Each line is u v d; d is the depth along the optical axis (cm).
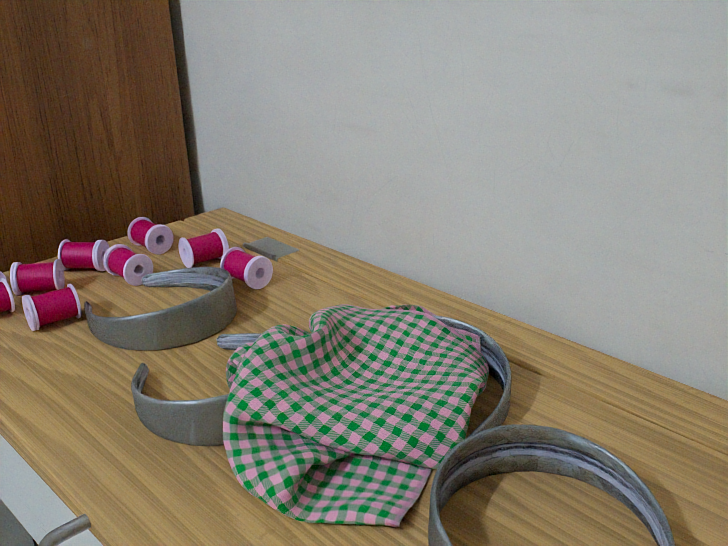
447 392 56.1
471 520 49.1
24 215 95.5
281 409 53.2
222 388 64.1
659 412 59.0
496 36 68.1
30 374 67.1
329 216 92.6
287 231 99.7
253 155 100.2
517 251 73.4
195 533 48.8
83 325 75.1
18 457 72.2
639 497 48.1
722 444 55.2
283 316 75.5
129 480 53.8
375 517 48.3
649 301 64.8
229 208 108.2
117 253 83.5
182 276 81.7
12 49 89.5
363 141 84.4
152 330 69.4
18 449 59.6
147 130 103.5
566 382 63.4
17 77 90.6
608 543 46.9
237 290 81.2
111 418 60.7
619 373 64.2
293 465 50.8
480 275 77.8
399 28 75.9
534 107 67.4
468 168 74.8
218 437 56.6
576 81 63.8
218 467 54.7
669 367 65.3
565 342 69.1
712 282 60.4
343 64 83.1
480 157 73.3
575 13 62.1
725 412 58.7
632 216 63.7
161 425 57.4
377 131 82.4
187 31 102.9
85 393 64.1
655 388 62.0
